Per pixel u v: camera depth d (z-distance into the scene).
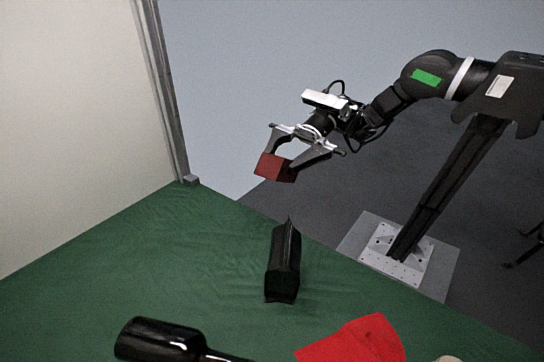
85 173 0.726
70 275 0.701
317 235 1.695
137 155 0.825
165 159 0.918
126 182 0.840
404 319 0.643
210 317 0.632
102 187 0.784
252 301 0.664
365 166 2.264
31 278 0.691
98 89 0.652
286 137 0.603
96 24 0.588
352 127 0.699
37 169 0.632
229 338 0.600
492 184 2.136
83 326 0.609
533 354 0.595
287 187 2.031
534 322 1.329
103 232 0.809
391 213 1.860
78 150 0.683
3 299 0.649
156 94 0.760
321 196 1.968
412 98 0.677
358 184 2.084
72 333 0.597
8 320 0.613
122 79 0.685
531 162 2.387
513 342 0.612
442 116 3.024
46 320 0.616
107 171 0.773
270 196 1.951
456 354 0.590
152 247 0.774
